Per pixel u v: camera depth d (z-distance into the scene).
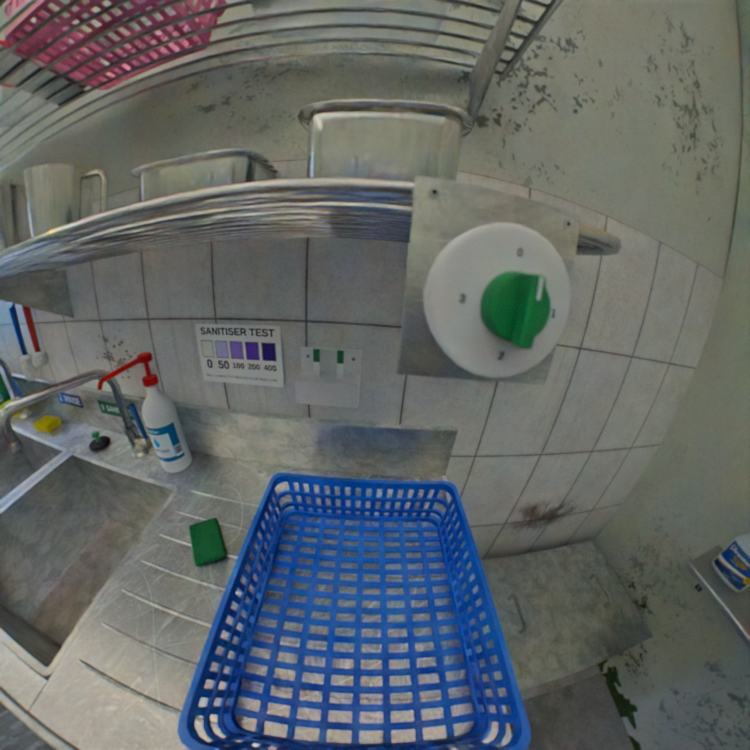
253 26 0.235
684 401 0.543
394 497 0.455
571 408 0.551
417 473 0.593
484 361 0.151
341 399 0.479
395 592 0.335
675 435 0.563
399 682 0.208
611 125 0.298
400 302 0.461
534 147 0.341
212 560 0.329
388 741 0.140
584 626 0.453
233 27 0.230
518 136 0.336
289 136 0.343
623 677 0.411
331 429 0.543
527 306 0.112
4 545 0.207
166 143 0.322
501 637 0.200
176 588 0.272
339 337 0.486
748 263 0.310
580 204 0.377
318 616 0.288
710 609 0.277
